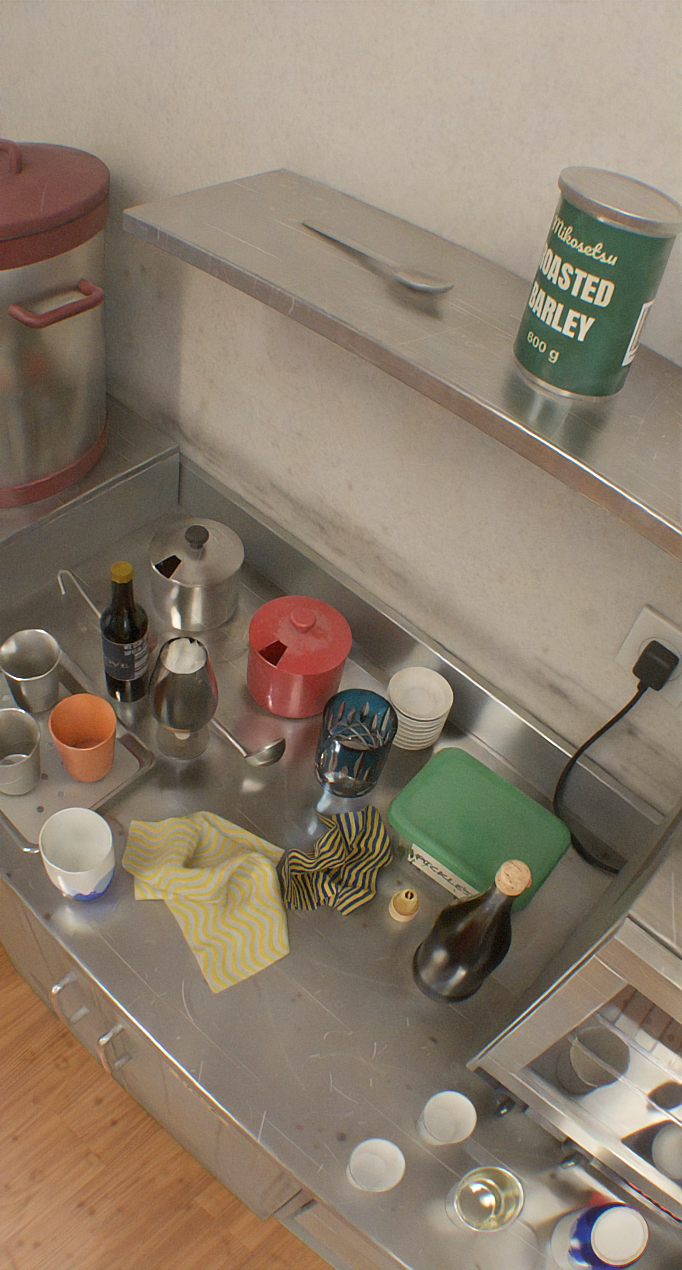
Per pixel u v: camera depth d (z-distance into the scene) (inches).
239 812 38.67
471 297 27.26
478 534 37.38
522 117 25.59
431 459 36.97
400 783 40.85
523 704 40.85
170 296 42.79
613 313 21.82
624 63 22.16
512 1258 27.31
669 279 25.53
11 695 40.71
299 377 39.73
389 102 28.50
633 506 21.51
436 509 38.31
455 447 35.72
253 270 26.41
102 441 45.14
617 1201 29.05
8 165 33.04
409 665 43.89
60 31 37.06
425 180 29.56
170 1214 53.47
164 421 48.88
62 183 33.57
